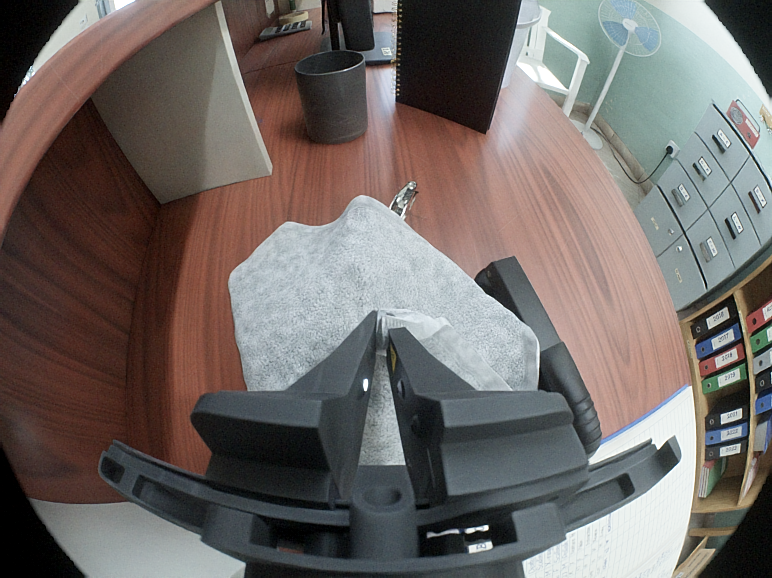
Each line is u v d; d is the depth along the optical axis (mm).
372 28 275
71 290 142
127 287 232
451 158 323
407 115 361
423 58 292
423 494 63
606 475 51
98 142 159
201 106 203
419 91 341
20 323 69
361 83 274
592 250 274
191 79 172
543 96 419
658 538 113
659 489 147
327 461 51
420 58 294
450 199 295
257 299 207
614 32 795
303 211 287
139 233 256
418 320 116
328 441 53
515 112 380
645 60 899
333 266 192
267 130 352
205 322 236
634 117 1263
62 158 109
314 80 247
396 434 142
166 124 204
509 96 404
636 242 282
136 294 246
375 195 295
